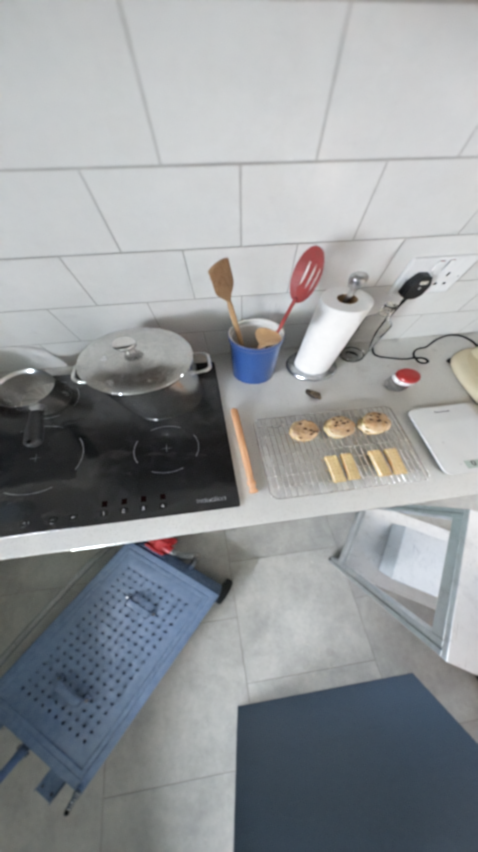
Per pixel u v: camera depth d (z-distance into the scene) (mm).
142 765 854
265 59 211
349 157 282
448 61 224
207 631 1034
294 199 317
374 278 463
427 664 991
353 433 517
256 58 210
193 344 594
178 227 333
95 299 431
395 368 629
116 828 790
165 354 409
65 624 907
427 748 709
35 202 287
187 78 215
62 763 743
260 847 555
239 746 780
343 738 765
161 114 233
